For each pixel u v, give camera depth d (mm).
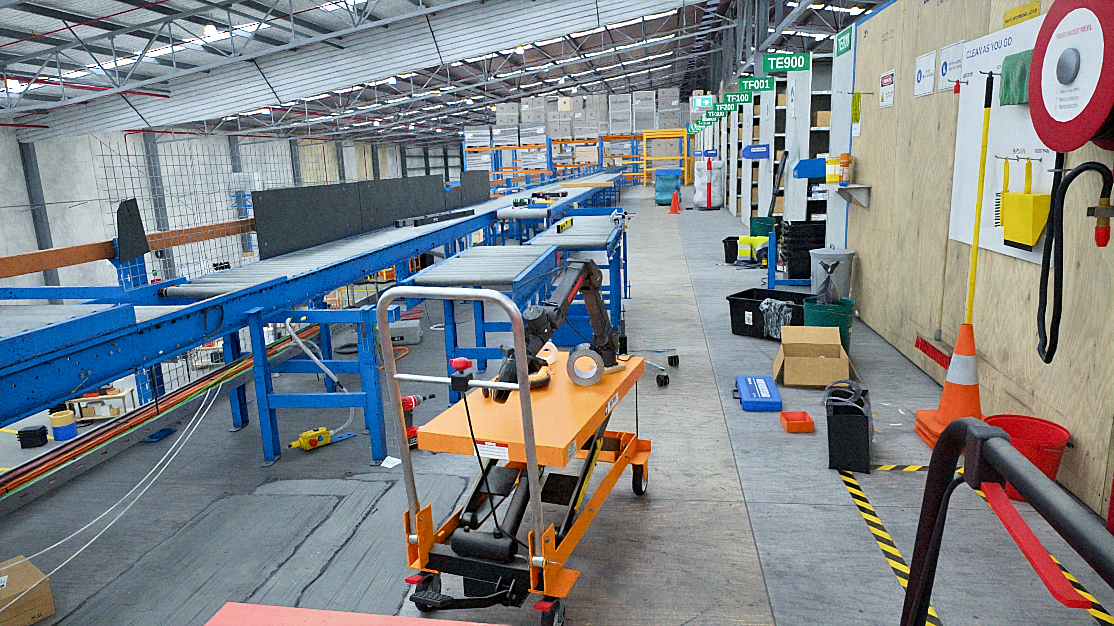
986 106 3078
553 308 2116
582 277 2239
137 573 2286
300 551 2379
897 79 4429
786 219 8361
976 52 3293
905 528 2395
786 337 4155
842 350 3975
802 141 7391
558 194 9484
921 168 4032
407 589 2150
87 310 2272
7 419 1962
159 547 2442
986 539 2310
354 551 2373
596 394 2257
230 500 2767
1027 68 2712
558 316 2104
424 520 1954
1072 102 2210
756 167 12180
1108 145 2273
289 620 1025
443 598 1661
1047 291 2724
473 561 1931
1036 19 2767
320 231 4955
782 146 9907
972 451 698
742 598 2052
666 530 2438
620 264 5303
